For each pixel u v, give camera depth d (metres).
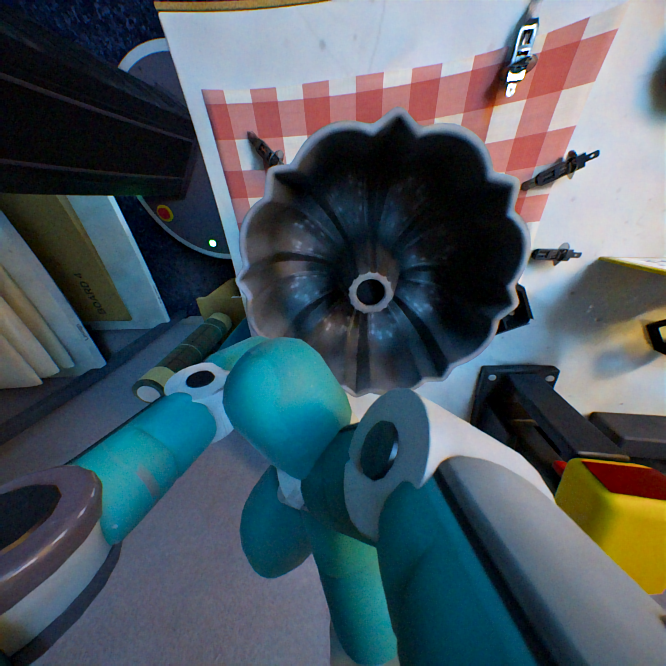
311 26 0.259
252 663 0.406
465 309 0.310
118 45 0.976
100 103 0.559
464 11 0.253
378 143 0.233
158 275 1.314
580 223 0.317
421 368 0.317
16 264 0.814
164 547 0.523
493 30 0.257
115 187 0.673
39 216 1.060
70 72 0.501
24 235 1.095
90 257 1.115
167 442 0.051
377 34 0.259
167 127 0.725
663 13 0.256
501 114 0.277
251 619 0.435
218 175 0.312
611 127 0.282
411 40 0.259
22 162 0.500
